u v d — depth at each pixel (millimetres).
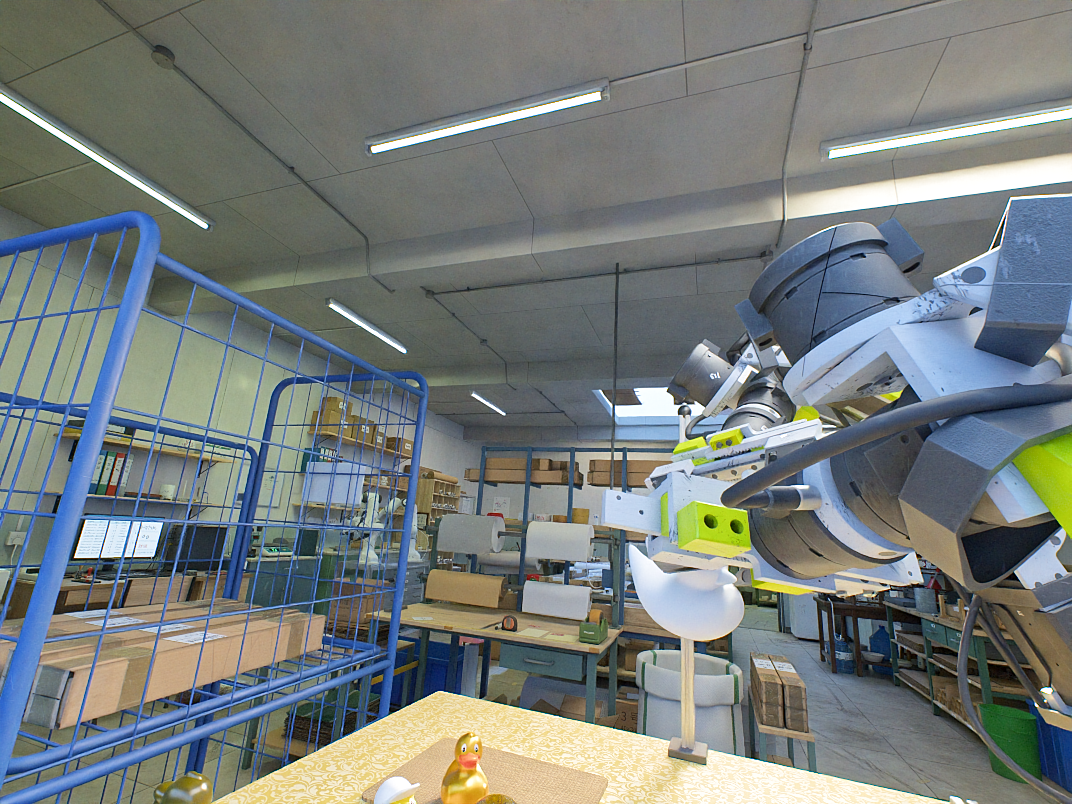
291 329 968
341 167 2655
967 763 3162
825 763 3011
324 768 685
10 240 857
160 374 4151
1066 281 158
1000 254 170
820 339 211
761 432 464
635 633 2640
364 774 677
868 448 197
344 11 1837
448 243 3147
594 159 2473
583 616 2504
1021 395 158
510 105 2165
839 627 7380
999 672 3627
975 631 3403
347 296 4194
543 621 2599
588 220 2838
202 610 1154
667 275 3505
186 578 3324
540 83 2075
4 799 564
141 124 2453
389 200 2900
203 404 4500
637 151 2403
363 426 6148
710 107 2132
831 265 211
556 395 6760
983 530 182
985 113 2060
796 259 218
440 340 5045
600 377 5169
